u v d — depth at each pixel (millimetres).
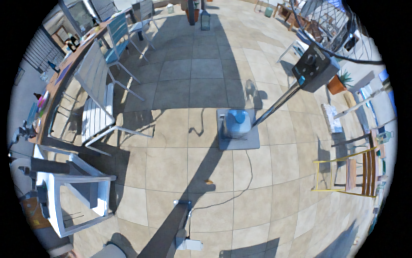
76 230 270
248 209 812
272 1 2704
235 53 1350
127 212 790
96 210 637
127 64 1344
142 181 888
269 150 959
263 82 1191
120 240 671
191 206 828
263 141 985
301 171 883
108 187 743
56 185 240
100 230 674
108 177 753
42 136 251
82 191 595
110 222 732
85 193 593
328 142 961
